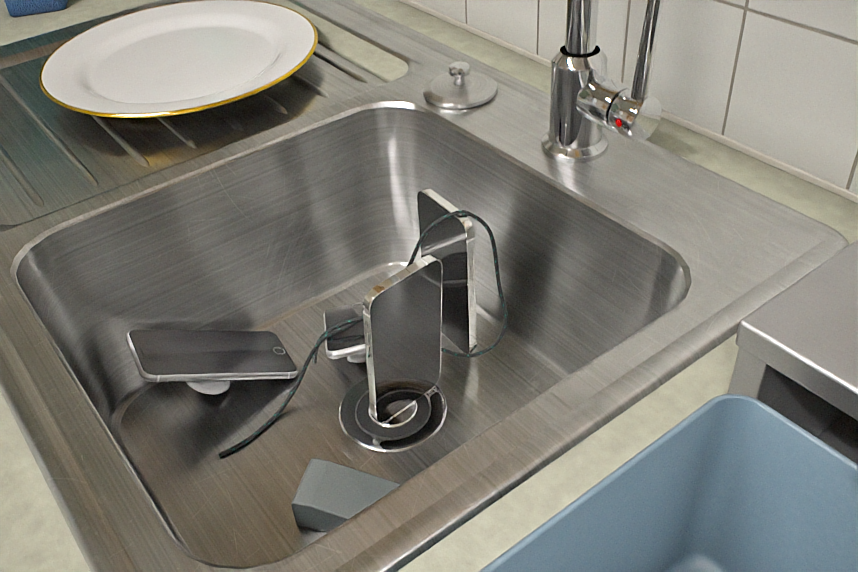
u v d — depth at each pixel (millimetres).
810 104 595
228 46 867
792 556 336
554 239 663
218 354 712
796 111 606
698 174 631
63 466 449
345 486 611
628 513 316
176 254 705
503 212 705
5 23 975
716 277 539
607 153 665
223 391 721
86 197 675
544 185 648
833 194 606
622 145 673
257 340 752
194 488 650
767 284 529
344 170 773
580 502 286
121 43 885
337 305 809
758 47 609
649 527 337
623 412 459
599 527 305
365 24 900
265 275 770
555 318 701
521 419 457
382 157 786
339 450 670
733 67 633
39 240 625
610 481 292
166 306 721
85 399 491
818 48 572
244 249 744
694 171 634
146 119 774
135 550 408
